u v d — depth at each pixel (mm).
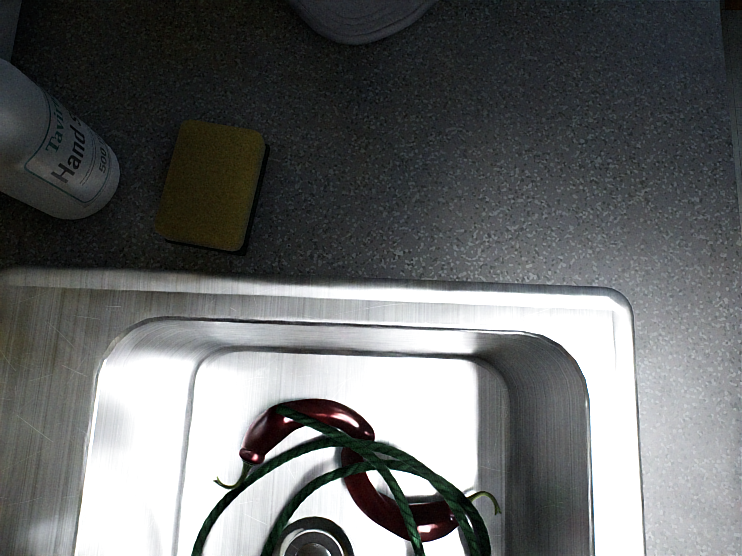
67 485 373
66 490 373
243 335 473
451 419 546
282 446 542
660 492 371
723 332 392
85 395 385
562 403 422
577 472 390
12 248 409
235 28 443
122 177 419
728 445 377
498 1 446
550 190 414
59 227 412
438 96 430
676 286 399
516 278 401
